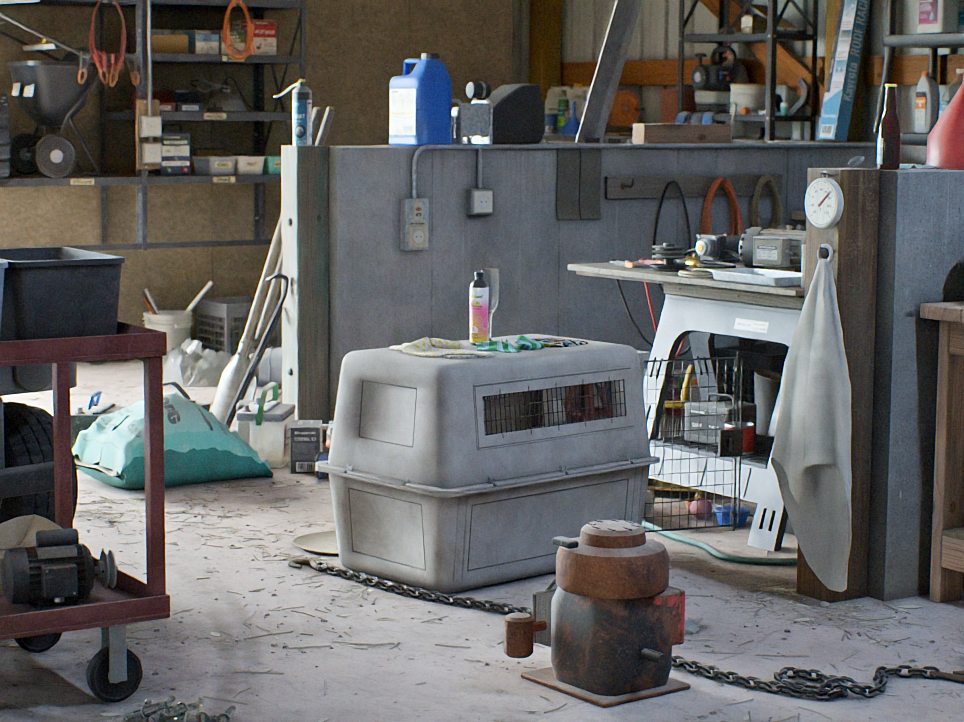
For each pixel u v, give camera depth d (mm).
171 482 7005
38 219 10389
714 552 5980
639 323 8669
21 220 10341
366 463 5647
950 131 5504
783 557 5993
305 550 6046
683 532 6339
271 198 11082
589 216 8451
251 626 5159
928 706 4500
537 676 4682
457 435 5440
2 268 4380
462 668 4788
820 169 5366
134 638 5028
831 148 9141
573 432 5731
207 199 10880
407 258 8024
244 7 10217
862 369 5411
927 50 9556
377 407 5623
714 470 6353
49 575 4437
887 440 5415
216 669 4763
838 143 9128
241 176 10384
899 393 5408
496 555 5592
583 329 8516
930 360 5456
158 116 10032
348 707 4470
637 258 8626
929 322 5439
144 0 9974
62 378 4884
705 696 4571
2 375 5410
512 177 8246
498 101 8212
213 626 5156
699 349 6781
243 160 10398
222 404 8388
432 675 4727
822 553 5413
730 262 6956
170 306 10833
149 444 4425
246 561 5894
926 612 5344
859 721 4388
